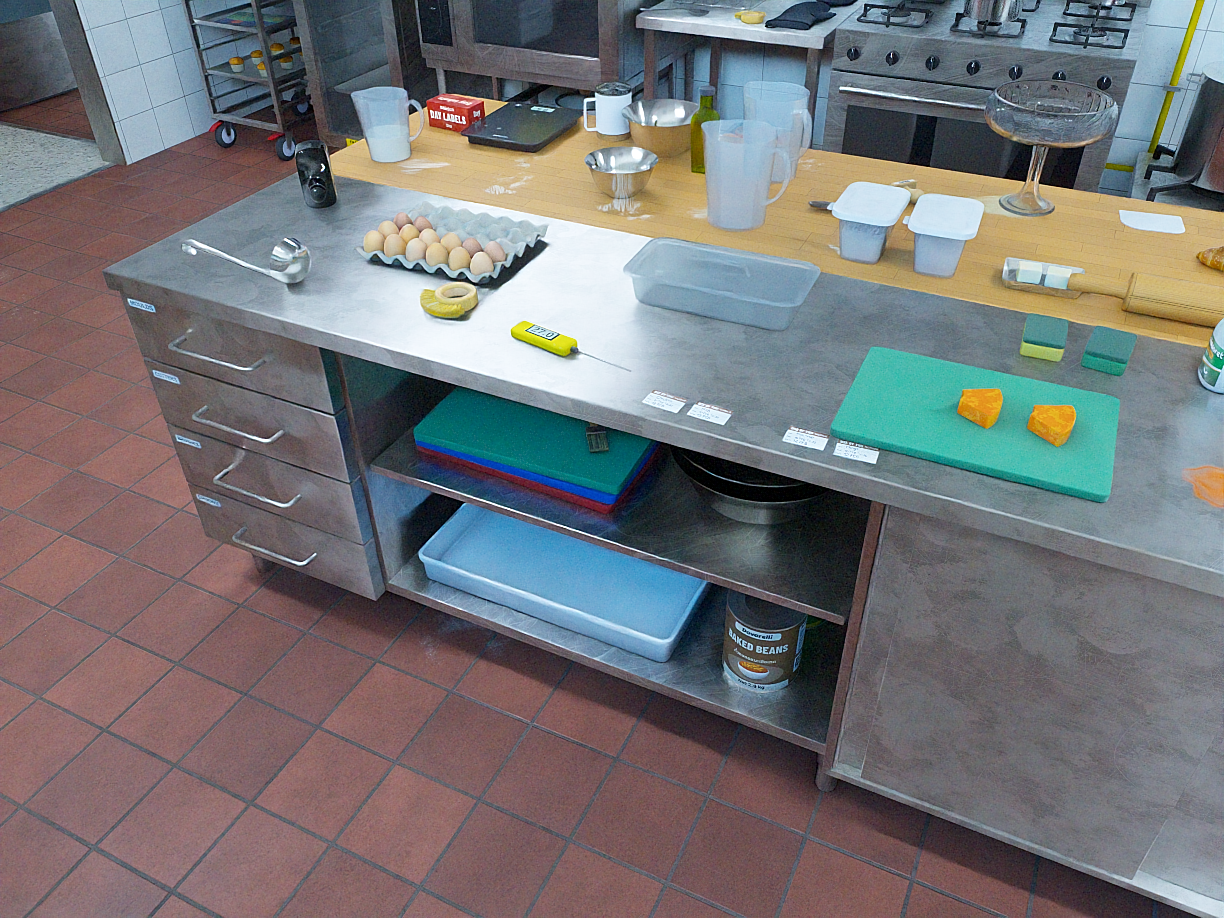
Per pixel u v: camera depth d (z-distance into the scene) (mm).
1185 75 3511
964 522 1327
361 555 2063
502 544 2238
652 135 2256
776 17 3327
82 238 3994
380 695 2125
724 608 2078
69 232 4041
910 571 1447
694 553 1739
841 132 3339
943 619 1470
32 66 5307
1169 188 3210
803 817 1885
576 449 1887
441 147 2396
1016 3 3019
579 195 2152
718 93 4180
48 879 1793
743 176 2234
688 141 2295
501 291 1797
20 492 2689
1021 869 1797
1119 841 1564
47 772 1975
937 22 3214
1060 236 1970
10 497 2672
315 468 1962
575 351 1606
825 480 1392
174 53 4715
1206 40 3427
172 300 1830
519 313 1731
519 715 2080
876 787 1746
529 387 1547
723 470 1870
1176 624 1299
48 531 2559
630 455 1870
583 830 1865
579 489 1828
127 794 1934
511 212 2081
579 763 1984
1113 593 1316
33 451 2838
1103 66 2905
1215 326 1660
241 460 2064
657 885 1777
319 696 2124
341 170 2279
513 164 2303
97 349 3293
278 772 1972
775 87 4181
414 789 1939
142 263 1898
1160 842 1559
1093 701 1431
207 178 4503
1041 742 1520
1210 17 3386
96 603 2351
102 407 3017
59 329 3402
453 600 2101
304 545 2141
